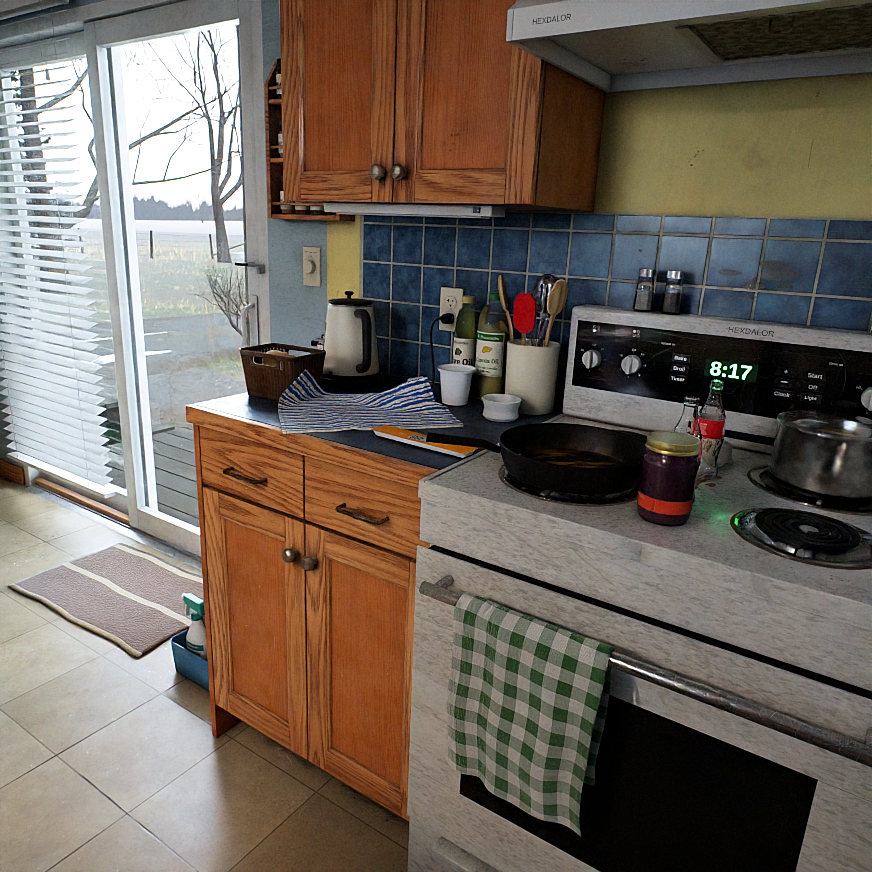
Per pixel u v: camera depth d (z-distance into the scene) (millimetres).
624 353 1500
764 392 1358
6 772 1690
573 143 1408
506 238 1690
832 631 844
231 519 1586
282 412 1524
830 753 867
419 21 1357
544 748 1021
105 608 2401
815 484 1131
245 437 1471
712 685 936
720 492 1161
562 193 1410
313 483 1404
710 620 928
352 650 1461
